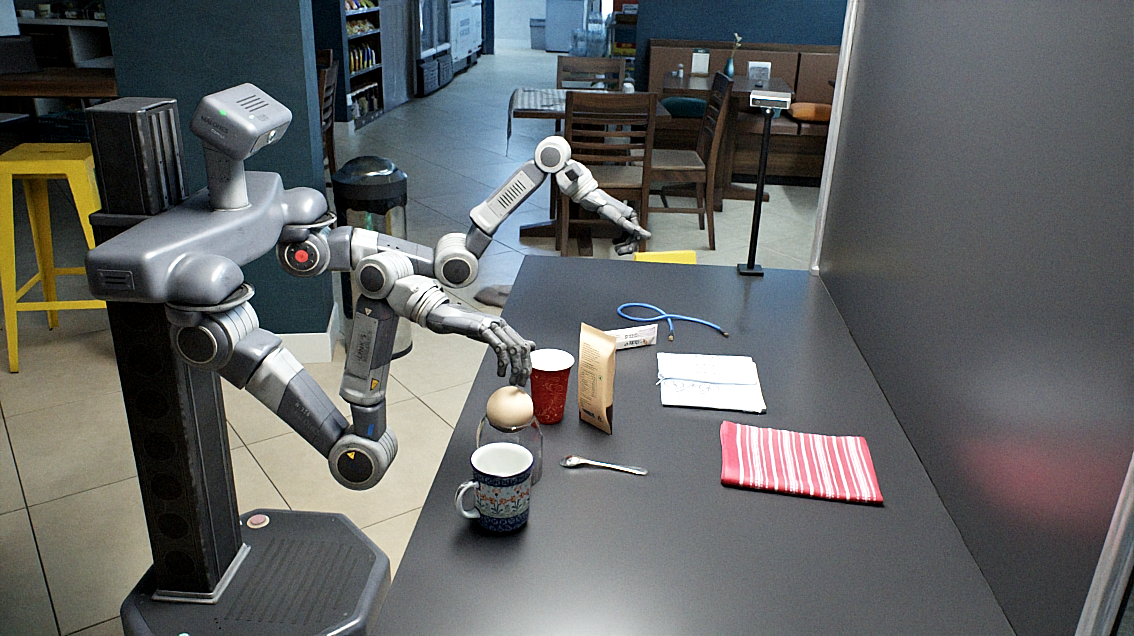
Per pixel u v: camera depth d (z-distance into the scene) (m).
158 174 1.441
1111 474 0.846
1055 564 0.942
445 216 5.174
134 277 1.256
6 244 3.003
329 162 4.875
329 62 5.209
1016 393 1.059
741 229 5.098
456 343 3.493
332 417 1.368
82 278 4.048
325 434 1.341
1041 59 1.047
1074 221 0.946
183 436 1.579
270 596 1.738
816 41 6.122
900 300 1.527
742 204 5.625
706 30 6.174
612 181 4.174
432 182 5.931
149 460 1.604
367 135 7.379
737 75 5.829
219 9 2.792
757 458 1.347
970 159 1.248
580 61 5.273
